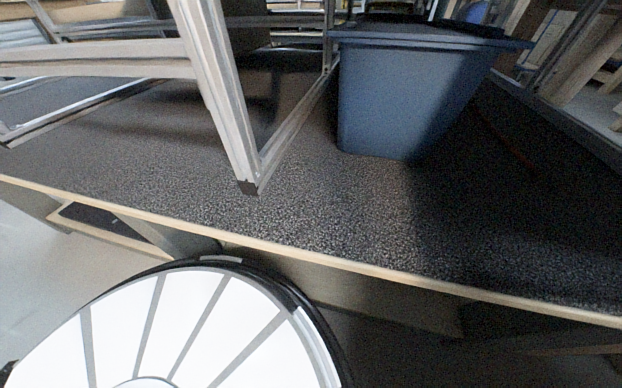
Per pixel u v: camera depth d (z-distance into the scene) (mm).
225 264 260
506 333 350
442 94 213
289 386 162
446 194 250
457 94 209
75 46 151
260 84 591
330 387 169
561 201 241
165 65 152
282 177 275
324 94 521
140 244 633
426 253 192
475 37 163
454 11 1399
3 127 333
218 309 204
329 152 320
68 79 728
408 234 208
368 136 280
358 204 239
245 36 760
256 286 224
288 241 202
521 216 224
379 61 204
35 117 456
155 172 286
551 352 441
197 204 240
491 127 375
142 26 604
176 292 216
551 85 823
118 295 213
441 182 267
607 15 626
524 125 398
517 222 218
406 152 285
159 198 247
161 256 617
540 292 163
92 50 149
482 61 181
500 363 504
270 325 195
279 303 211
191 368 167
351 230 212
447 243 200
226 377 164
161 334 185
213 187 261
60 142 358
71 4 1358
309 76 652
